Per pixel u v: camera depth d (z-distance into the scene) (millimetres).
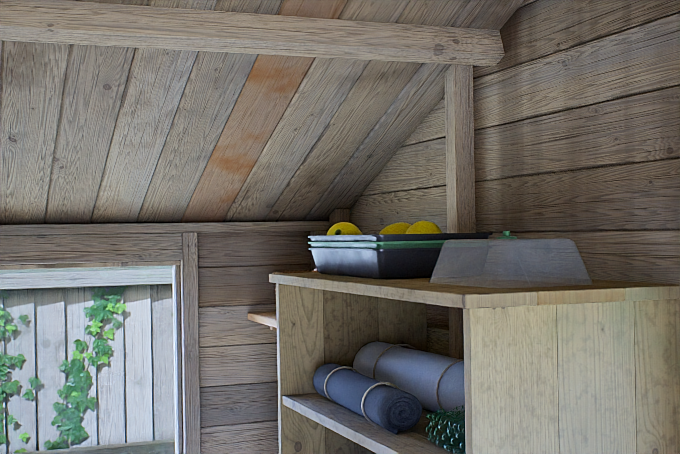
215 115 2115
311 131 2257
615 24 1603
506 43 1930
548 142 1793
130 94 1978
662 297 1361
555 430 1310
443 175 2196
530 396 1297
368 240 1737
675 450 1381
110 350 3346
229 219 2693
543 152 1810
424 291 1364
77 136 2113
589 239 1679
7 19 1603
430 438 1545
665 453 1374
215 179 2431
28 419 3258
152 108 2046
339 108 2178
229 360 2710
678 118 1462
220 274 2704
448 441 1490
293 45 1786
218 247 2703
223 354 2704
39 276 3229
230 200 2570
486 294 1261
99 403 3351
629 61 1569
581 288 1341
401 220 2416
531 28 1843
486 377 1273
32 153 2155
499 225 1965
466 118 2054
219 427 2697
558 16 1758
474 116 2056
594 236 1665
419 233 1786
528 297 1284
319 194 2622
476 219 2055
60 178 2295
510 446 1285
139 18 1687
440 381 1732
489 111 1996
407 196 2380
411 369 1840
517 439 1289
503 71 1942
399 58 1887
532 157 1845
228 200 2568
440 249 1730
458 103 2048
